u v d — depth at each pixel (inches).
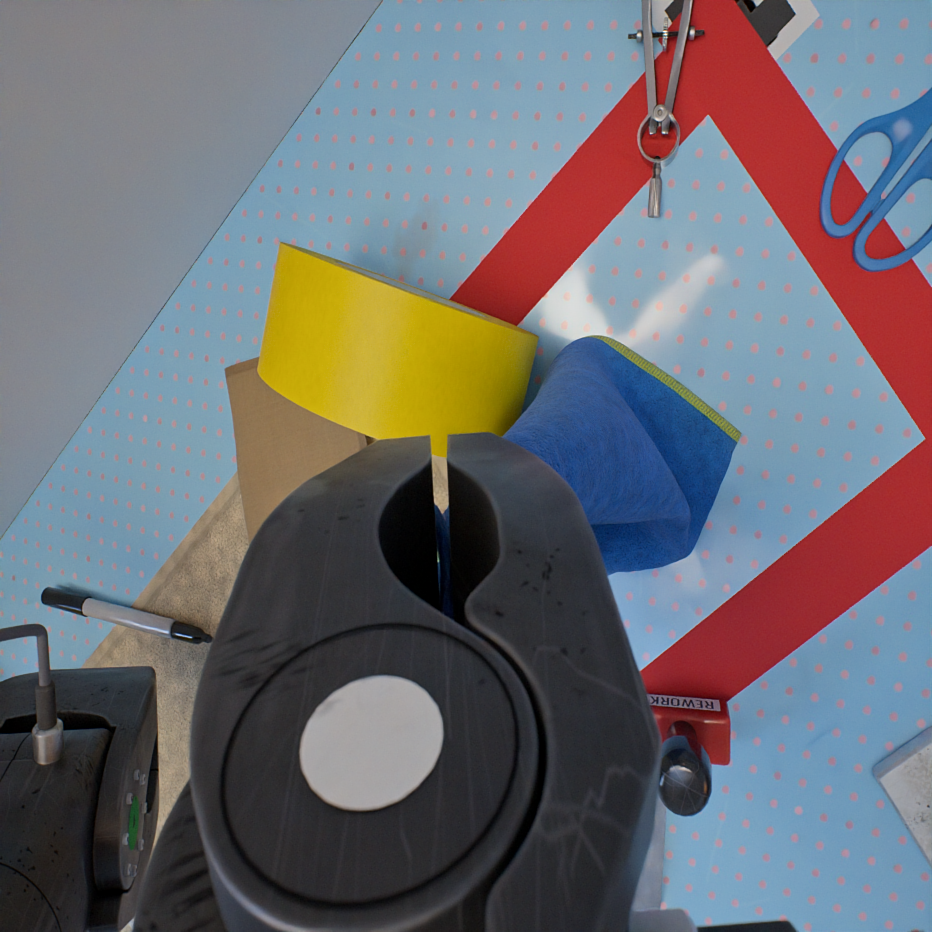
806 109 12.92
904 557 13.02
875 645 13.30
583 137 14.24
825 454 13.31
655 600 14.55
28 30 10.17
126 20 11.20
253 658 3.76
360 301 10.45
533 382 14.99
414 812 2.94
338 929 2.55
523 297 14.90
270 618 4.02
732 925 3.62
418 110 15.29
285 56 14.43
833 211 12.92
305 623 3.97
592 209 14.30
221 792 3.05
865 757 13.52
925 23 12.23
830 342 13.13
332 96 15.90
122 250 15.14
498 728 3.29
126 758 11.38
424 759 3.14
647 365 14.14
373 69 15.54
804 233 13.10
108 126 12.47
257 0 12.83
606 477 10.19
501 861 2.78
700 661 14.35
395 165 15.56
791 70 12.95
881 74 12.50
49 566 19.82
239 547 17.49
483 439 6.60
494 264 15.03
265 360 11.72
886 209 12.43
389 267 15.80
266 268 16.80
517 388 11.99
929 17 12.20
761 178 13.26
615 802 2.93
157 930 3.06
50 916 9.05
